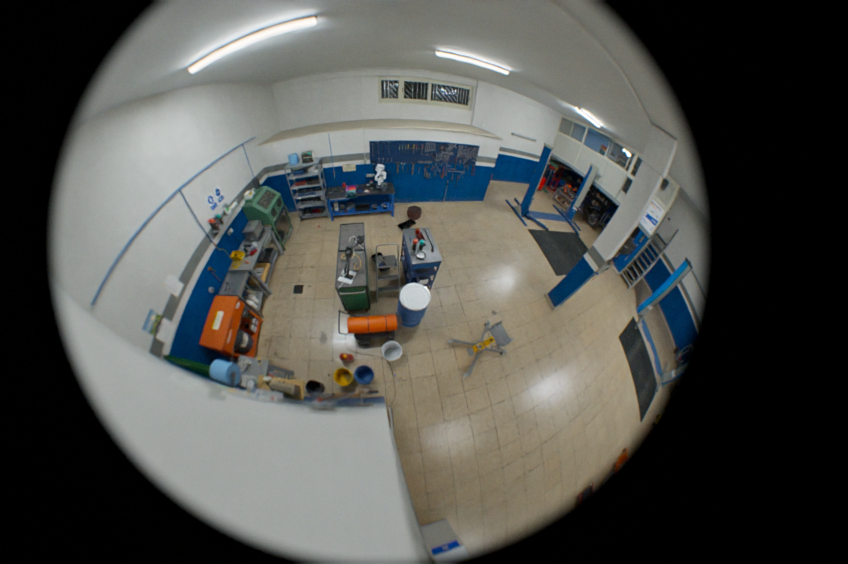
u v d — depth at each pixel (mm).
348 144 4075
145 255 1026
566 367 1824
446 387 2128
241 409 398
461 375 2235
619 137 1810
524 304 2986
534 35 561
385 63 3287
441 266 3827
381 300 3300
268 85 3541
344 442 255
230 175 2788
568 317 2545
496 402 1799
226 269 2666
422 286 2654
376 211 5026
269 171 4248
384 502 56
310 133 3747
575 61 549
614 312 2168
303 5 556
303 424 391
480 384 2074
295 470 106
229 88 2110
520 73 1887
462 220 4972
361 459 167
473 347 2485
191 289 1763
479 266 3779
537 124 4899
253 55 1276
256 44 999
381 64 3410
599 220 5091
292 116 4629
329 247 4295
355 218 5080
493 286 3379
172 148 1297
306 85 3993
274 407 637
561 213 5341
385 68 3862
